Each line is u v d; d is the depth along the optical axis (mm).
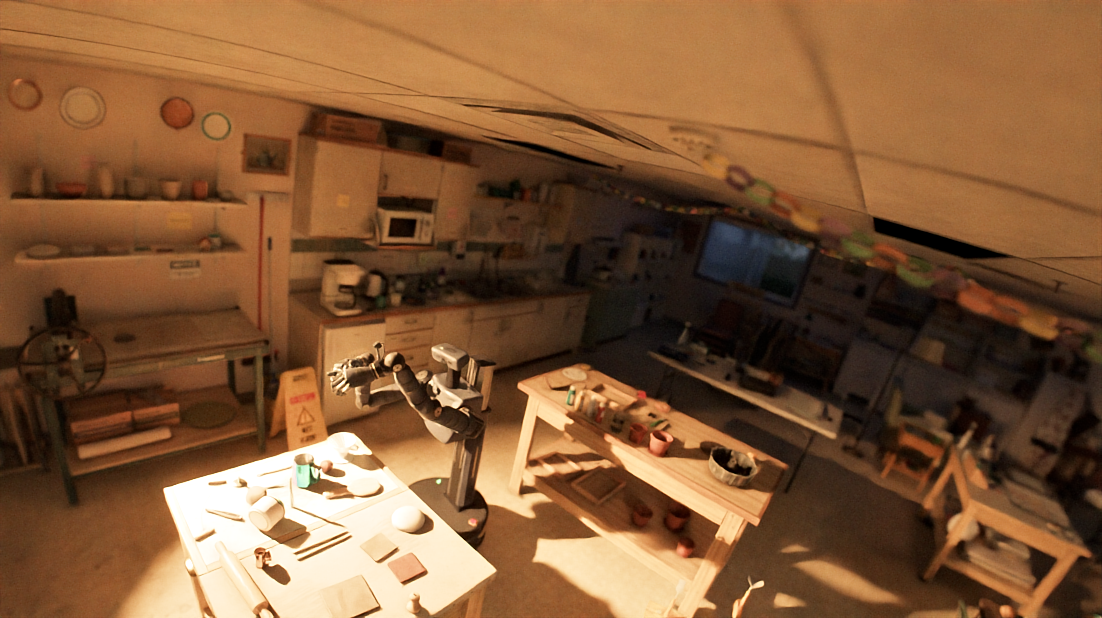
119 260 2315
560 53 607
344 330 3087
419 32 632
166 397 2510
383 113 2563
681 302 8417
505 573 2430
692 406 5155
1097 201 468
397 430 3481
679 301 8439
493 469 3307
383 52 820
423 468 3129
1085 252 817
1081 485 4129
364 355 2069
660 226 7478
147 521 2049
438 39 657
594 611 2304
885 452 5004
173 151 2351
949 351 5843
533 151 3669
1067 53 219
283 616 1136
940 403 5704
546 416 2825
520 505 3001
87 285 2213
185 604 1724
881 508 3804
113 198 2075
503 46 631
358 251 3620
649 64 565
